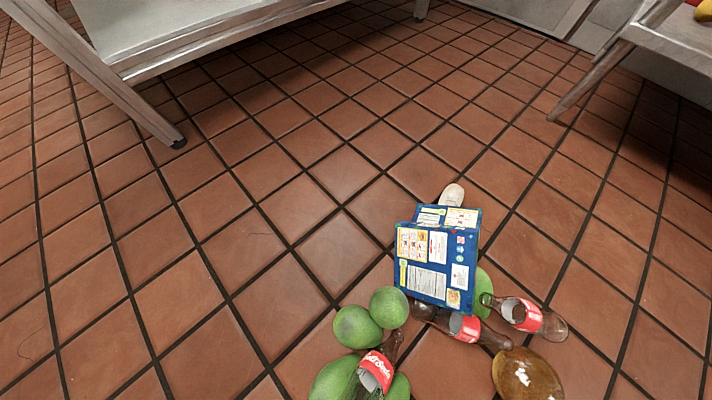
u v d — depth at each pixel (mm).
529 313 288
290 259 400
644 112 645
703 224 443
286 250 410
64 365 308
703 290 371
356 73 711
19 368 302
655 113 645
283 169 505
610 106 653
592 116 624
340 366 283
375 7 1014
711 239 425
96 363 312
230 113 606
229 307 359
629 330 342
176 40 395
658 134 594
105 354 318
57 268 384
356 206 457
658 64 706
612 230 434
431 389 306
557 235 428
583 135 581
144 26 397
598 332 340
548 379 265
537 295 371
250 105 624
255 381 310
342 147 541
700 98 672
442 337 339
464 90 671
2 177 494
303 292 372
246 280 381
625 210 459
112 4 476
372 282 381
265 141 550
